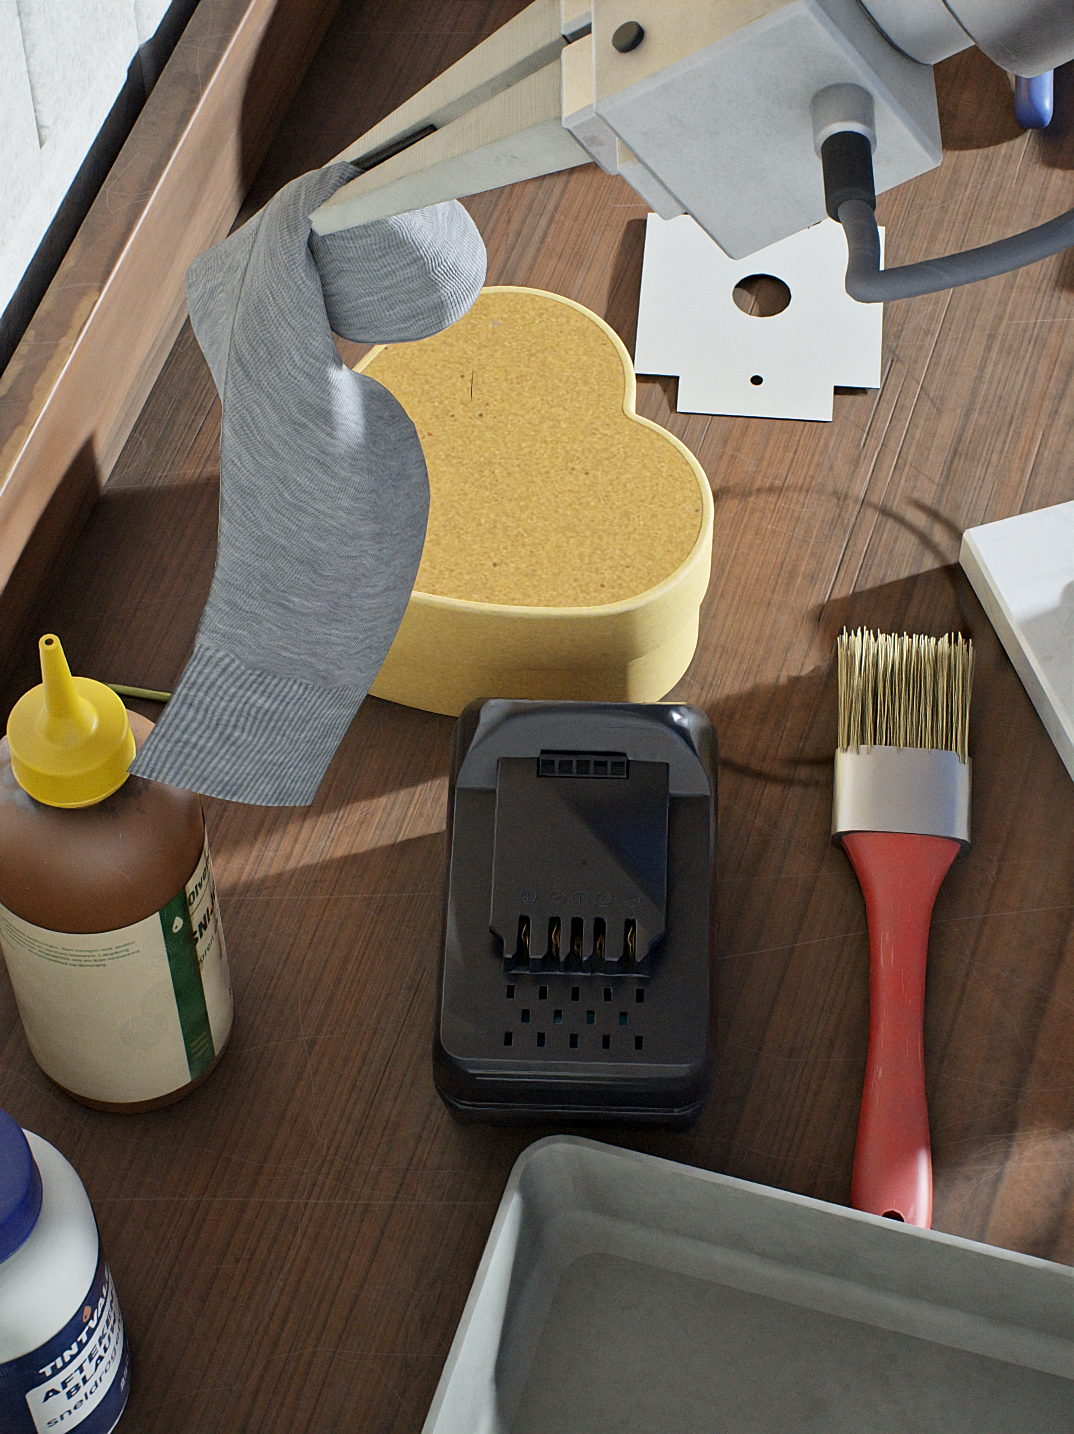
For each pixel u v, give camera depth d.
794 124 0.570
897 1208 0.869
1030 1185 0.887
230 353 0.672
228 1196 0.887
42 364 0.968
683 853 0.887
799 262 1.080
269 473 0.685
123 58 1.035
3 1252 0.752
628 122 0.569
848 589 1.005
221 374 0.692
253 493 0.690
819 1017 0.918
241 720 0.732
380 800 0.961
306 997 0.923
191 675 0.716
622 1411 0.849
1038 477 1.031
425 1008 0.920
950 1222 0.881
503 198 1.103
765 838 0.953
